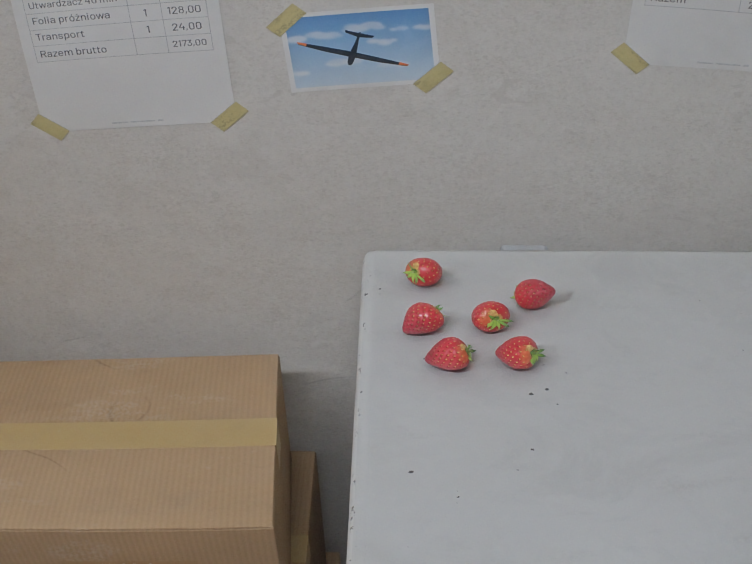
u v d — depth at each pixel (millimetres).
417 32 945
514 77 977
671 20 929
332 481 1406
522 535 676
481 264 997
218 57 965
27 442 1018
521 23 937
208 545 932
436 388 824
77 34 947
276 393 1094
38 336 1224
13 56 963
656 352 863
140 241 1122
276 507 967
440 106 1001
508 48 956
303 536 1164
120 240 1121
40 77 979
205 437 1028
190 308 1189
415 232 1109
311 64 970
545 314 918
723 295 943
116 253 1134
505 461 744
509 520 690
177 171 1058
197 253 1132
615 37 944
